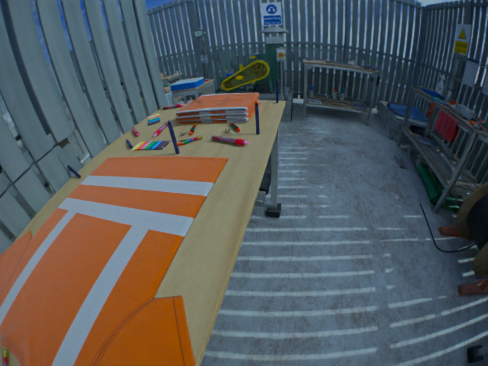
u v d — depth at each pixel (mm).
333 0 1882
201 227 423
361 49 2302
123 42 732
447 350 646
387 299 966
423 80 2066
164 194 507
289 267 1213
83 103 657
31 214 1667
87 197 548
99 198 534
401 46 1996
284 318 1001
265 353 883
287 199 1628
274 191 1367
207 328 281
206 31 2750
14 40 284
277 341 919
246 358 874
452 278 930
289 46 2671
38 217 524
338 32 2252
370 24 1959
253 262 1265
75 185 626
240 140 640
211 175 541
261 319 1012
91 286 333
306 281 1135
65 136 619
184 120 854
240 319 1023
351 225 1379
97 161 735
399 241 1222
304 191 1677
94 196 546
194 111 807
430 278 980
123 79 830
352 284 1075
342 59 2768
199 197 483
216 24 2627
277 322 990
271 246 1334
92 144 763
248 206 453
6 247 429
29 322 267
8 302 293
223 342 941
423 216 1341
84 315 290
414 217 1348
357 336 864
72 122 648
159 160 638
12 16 207
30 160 505
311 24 2292
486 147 1070
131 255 381
